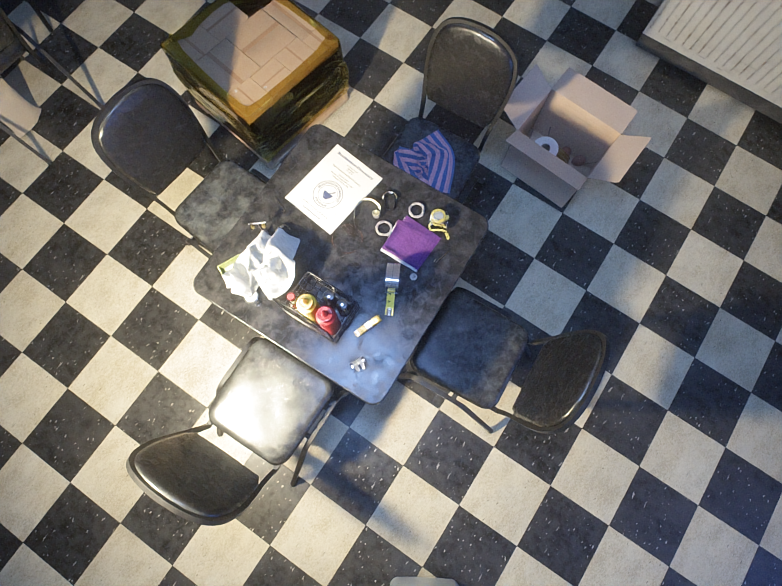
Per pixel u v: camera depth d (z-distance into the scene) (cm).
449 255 157.6
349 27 269.8
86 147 248.9
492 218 241.4
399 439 214.0
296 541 203.1
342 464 211.1
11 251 234.1
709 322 229.2
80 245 235.3
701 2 230.0
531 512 207.0
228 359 222.1
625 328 228.0
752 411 218.8
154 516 204.8
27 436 212.4
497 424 216.2
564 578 200.6
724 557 203.3
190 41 212.0
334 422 215.6
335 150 166.7
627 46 268.8
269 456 167.7
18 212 239.4
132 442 212.4
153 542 202.3
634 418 217.5
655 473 211.6
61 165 246.2
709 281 234.4
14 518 203.9
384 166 165.5
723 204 244.9
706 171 249.6
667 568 202.0
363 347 149.6
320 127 169.1
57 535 202.4
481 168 248.4
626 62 266.1
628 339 226.6
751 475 211.8
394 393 219.1
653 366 223.5
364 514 206.1
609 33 270.9
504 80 170.4
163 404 216.7
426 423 215.9
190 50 210.7
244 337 224.8
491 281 233.1
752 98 255.1
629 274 234.8
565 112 229.1
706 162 250.9
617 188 246.4
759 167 250.6
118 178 244.7
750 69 242.7
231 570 200.0
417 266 155.0
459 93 185.1
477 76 174.7
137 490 207.4
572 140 241.3
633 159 205.0
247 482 150.2
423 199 162.6
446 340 178.8
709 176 248.8
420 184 164.0
